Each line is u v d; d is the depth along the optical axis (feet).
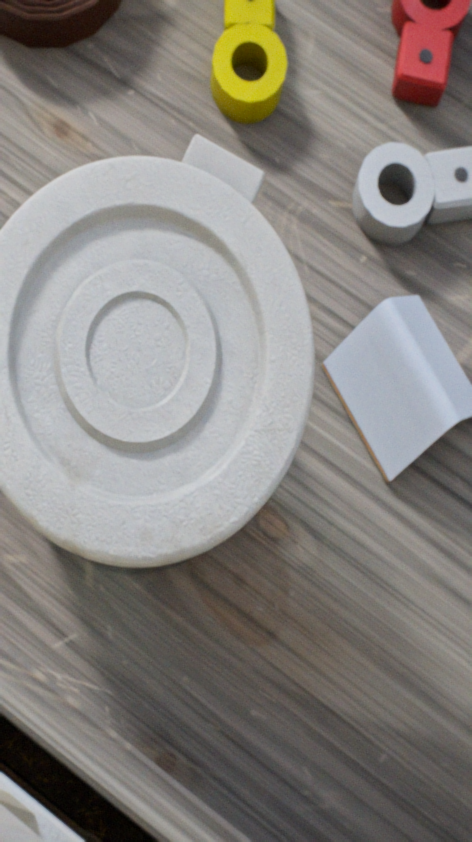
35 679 1.540
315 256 2.048
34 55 2.145
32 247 1.674
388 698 1.860
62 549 1.918
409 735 1.846
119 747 1.519
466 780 1.830
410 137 2.107
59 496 1.584
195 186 1.699
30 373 1.646
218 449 1.620
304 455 1.959
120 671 1.869
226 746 1.841
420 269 2.043
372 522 1.931
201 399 1.625
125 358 1.646
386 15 2.169
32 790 4.376
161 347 1.651
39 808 1.455
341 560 1.915
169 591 1.901
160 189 1.697
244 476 1.592
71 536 1.570
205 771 1.831
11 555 1.915
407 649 1.880
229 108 2.088
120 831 4.523
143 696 1.860
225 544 1.921
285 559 1.915
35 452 1.599
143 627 1.887
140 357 1.647
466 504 1.939
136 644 1.880
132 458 1.616
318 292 2.032
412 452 1.899
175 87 2.130
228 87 2.056
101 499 1.583
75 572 1.908
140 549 1.566
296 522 1.931
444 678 1.869
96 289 1.665
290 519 1.932
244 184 1.729
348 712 1.855
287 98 2.125
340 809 1.818
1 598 1.897
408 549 1.920
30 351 1.654
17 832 0.437
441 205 2.005
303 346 1.639
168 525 1.574
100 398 1.625
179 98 2.124
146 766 1.513
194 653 1.877
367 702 1.859
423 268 2.044
